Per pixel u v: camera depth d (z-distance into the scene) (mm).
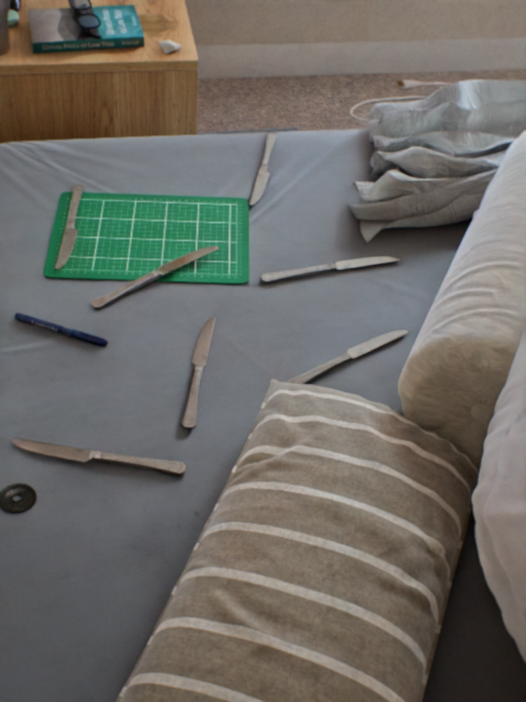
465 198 1731
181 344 1523
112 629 1181
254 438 1276
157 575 1235
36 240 1680
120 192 1787
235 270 1646
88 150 1872
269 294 1613
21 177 1803
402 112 1883
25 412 1411
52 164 1837
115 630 1180
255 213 1762
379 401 1459
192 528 1287
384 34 3033
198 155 1879
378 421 1285
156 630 1085
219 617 1051
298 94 2984
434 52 3077
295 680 1006
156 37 2043
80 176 1815
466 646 1187
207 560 1114
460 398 1292
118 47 2001
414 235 1739
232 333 1545
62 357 1491
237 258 1668
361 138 1945
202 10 2907
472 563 1269
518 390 993
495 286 1324
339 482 1178
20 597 1204
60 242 1676
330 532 1124
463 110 1875
